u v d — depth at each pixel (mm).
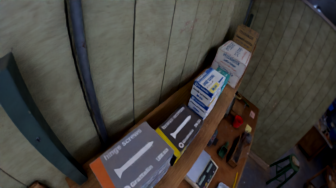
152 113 441
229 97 563
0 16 60
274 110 1505
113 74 284
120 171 196
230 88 612
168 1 292
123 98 353
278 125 1508
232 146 1185
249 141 1200
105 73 264
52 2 117
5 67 62
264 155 1831
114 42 243
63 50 167
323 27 639
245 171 1866
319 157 1979
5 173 115
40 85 155
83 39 171
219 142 1204
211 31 608
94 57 224
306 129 1141
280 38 1143
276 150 1623
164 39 362
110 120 353
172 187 293
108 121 348
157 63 396
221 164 1047
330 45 625
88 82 216
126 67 305
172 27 360
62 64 176
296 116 1245
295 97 1204
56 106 197
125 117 406
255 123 1438
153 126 408
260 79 1541
